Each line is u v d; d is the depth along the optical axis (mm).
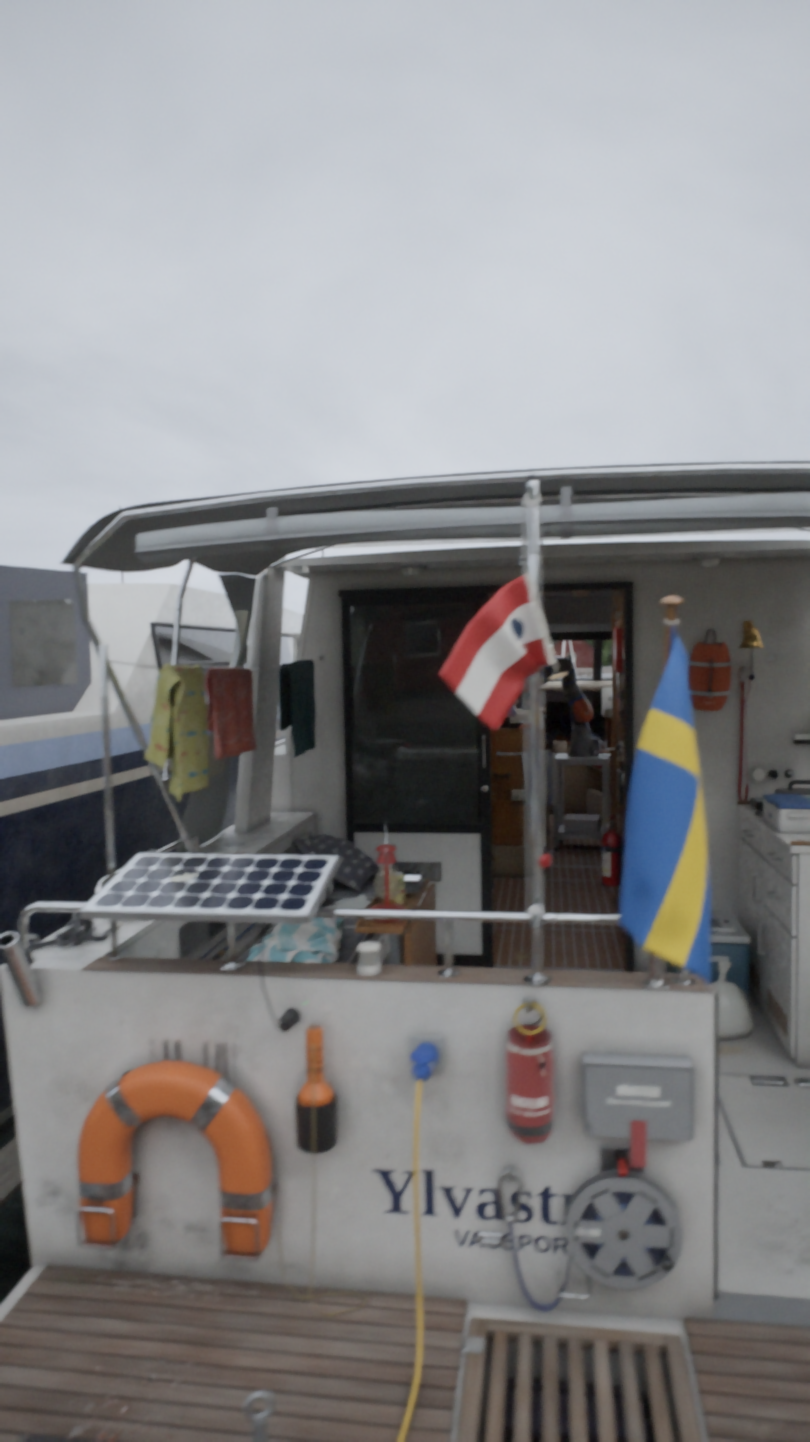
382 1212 2360
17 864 3749
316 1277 2397
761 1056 3707
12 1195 3018
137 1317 2292
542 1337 2212
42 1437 1890
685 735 1833
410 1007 2316
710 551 4189
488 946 4781
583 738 7676
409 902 3438
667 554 4280
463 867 4785
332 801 4890
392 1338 2206
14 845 3710
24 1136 2495
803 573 4477
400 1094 2334
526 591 2002
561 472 2325
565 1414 2218
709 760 4596
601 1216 2208
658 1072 2170
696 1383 2069
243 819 4327
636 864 1847
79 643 4542
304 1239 2396
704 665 4489
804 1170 2890
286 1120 2383
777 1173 2874
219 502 2459
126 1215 2374
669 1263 2150
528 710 8893
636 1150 2186
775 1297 2321
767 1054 3724
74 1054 2458
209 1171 2423
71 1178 2482
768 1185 2810
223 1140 2280
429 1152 2332
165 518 2814
